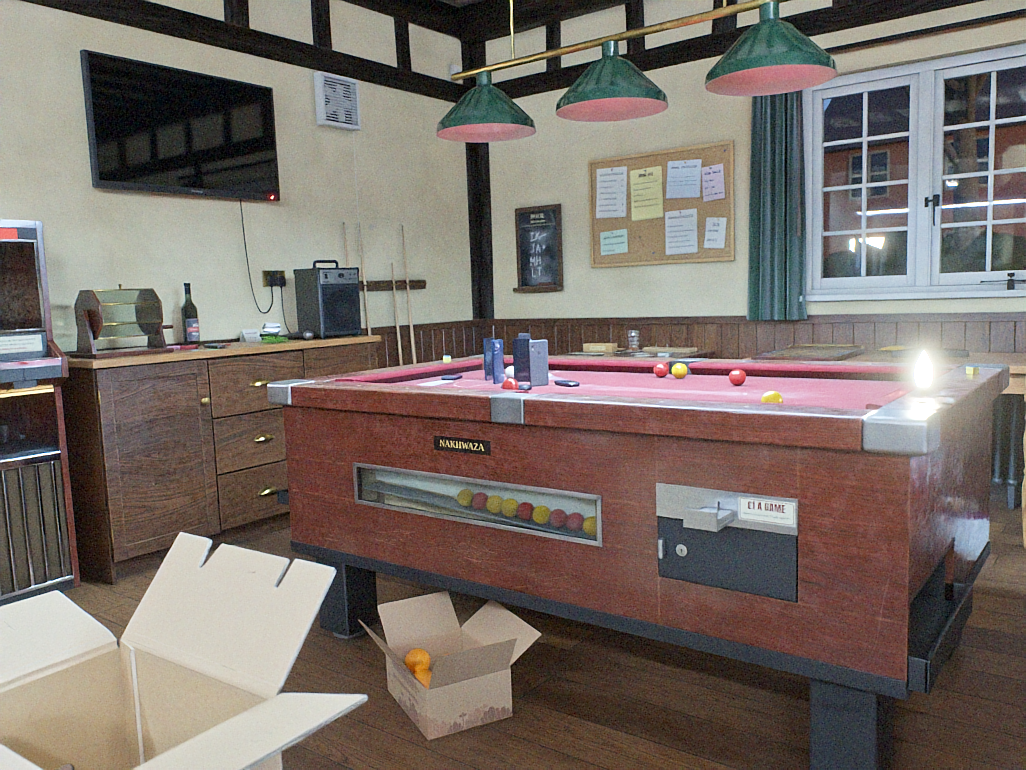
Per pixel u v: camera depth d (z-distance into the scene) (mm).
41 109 3514
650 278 5076
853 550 1668
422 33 5308
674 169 4886
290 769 1995
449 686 2114
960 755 1948
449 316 5620
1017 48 3891
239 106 4144
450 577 2337
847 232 4461
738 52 2088
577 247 5360
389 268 5159
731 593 1837
